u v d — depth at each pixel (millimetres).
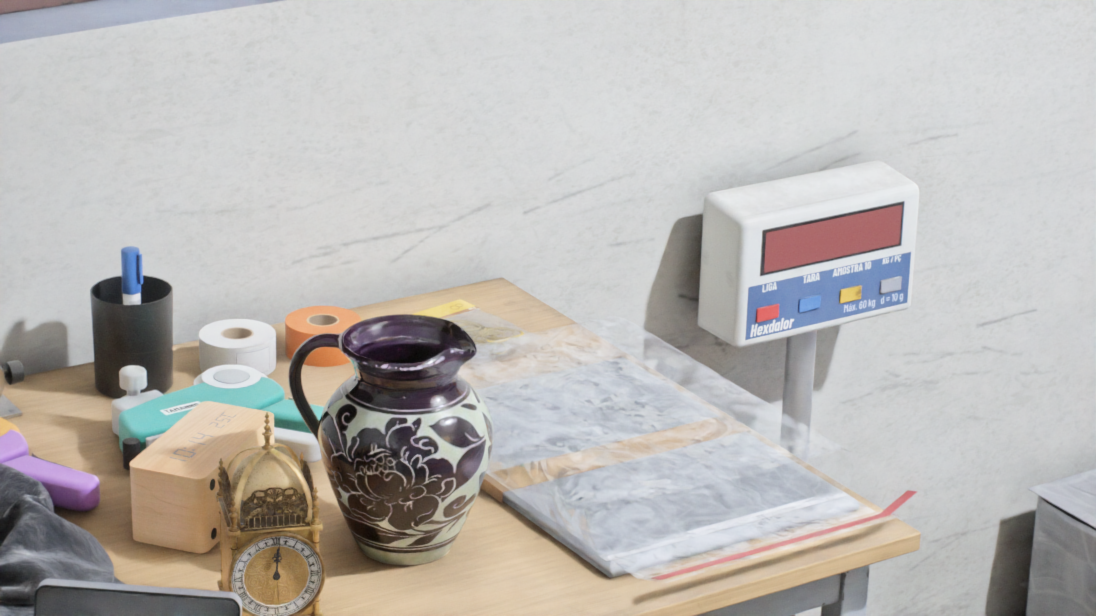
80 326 2791
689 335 3225
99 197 2756
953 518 3565
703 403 2739
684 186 3150
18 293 2741
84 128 2722
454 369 2359
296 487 2255
